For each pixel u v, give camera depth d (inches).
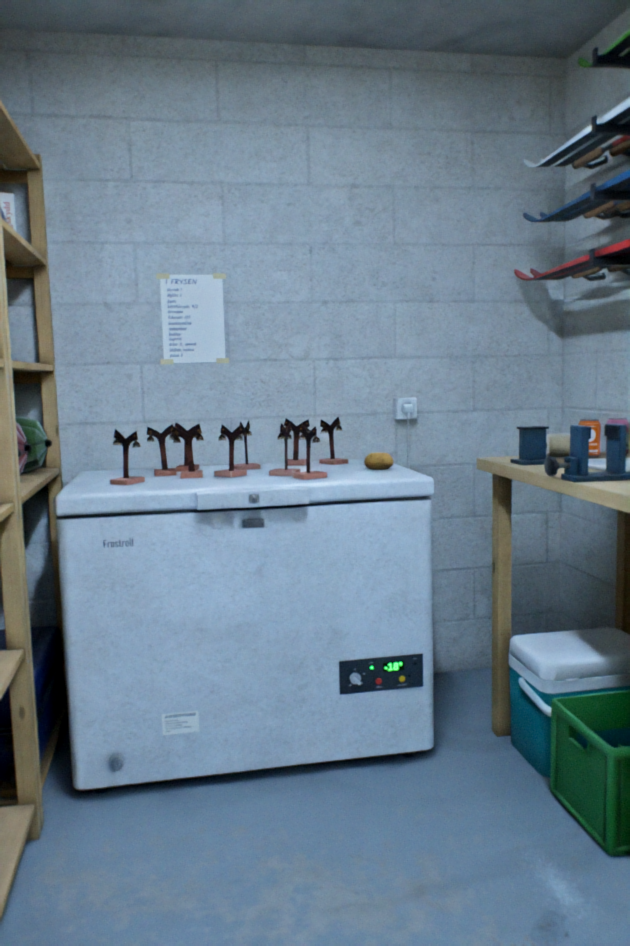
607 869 70.13
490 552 116.57
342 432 110.33
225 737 85.52
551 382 115.34
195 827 78.31
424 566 87.58
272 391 107.85
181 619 83.15
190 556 82.57
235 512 82.93
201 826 78.46
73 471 104.13
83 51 98.61
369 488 85.21
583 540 111.88
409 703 89.11
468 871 70.33
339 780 86.73
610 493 65.61
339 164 106.08
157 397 105.07
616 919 63.73
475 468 114.64
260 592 84.42
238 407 107.23
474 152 109.34
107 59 99.23
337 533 85.28
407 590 87.53
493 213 110.83
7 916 65.89
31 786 76.11
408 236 108.94
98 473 97.91
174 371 105.10
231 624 84.22
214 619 83.81
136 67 99.97
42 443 95.31
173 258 103.44
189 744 84.85
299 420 109.00
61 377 102.51
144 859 73.28
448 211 109.60
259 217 104.91
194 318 104.68
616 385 101.75
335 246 107.22
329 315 108.13
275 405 108.14
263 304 106.29
